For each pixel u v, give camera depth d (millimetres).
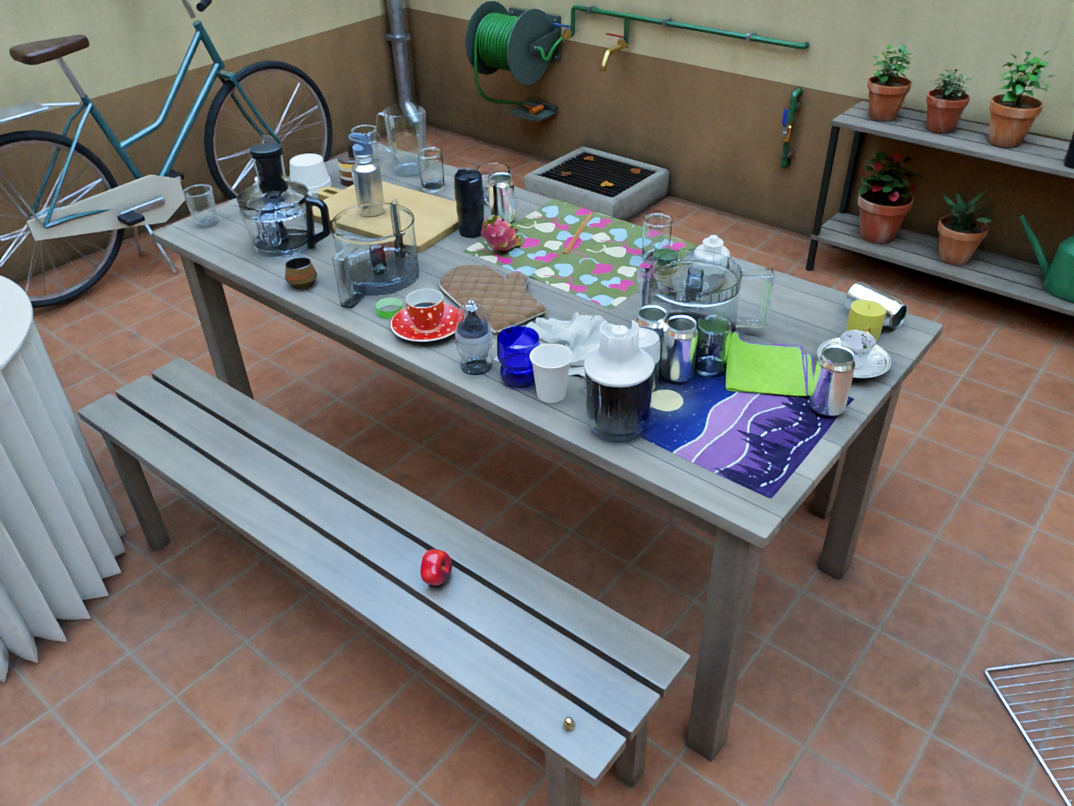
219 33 3948
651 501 1629
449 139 4852
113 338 3307
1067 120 2989
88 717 2019
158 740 1968
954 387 2937
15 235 3593
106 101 3675
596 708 1498
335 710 2018
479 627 1639
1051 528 2416
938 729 1943
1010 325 3229
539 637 1618
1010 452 2670
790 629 2168
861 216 3406
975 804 1807
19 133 3137
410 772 1893
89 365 3167
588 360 1544
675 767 1887
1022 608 2202
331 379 3061
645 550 2388
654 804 1823
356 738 1960
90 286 3550
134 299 3536
